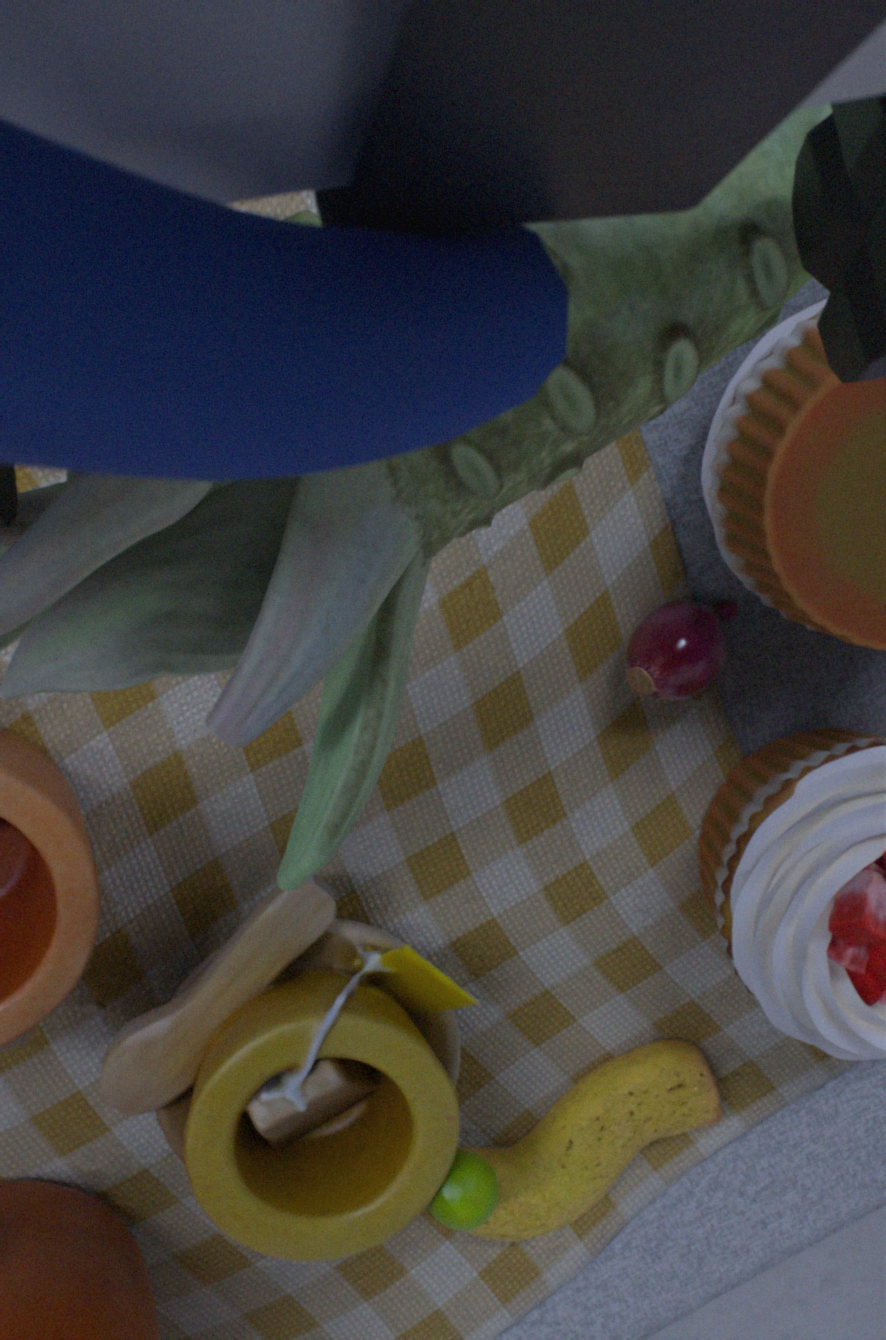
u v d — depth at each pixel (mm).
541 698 278
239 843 273
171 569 89
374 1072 269
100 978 276
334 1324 310
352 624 89
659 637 263
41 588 74
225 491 92
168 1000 280
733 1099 316
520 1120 306
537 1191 297
